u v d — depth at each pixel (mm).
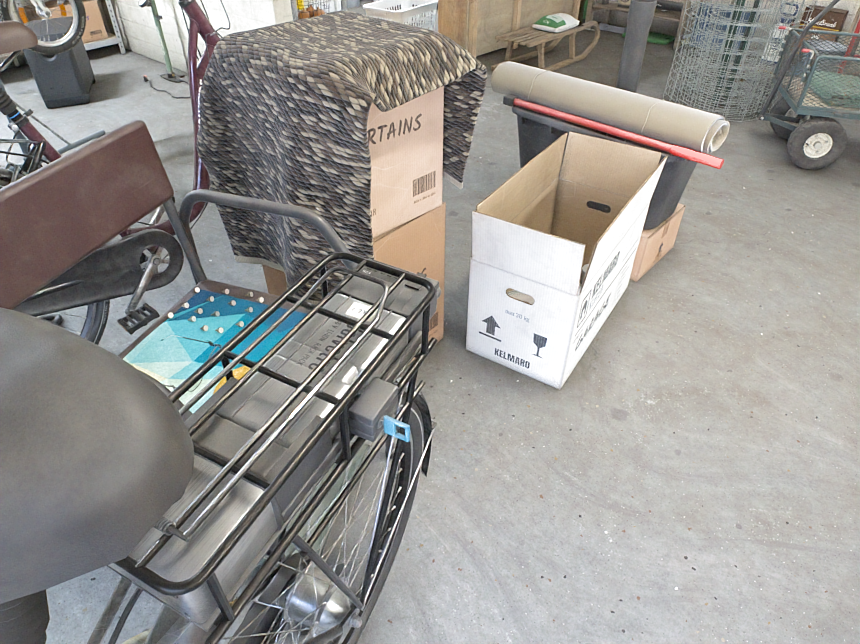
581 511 1408
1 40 1313
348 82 1077
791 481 1467
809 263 2236
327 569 658
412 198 1467
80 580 1273
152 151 1106
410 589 1262
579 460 1525
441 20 4317
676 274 2179
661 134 1838
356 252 1313
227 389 602
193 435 564
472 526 1379
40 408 284
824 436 1578
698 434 1589
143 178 1094
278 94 1168
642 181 1870
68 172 949
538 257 1487
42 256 923
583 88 1993
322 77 1082
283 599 901
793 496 1433
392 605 1235
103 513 280
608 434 1592
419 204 1497
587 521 1387
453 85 1384
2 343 313
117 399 299
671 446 1558
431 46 1253
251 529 500
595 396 1701
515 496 1442
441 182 1519
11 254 876
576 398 1695
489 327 1741
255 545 517
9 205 864
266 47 1194
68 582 1269
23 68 4345
